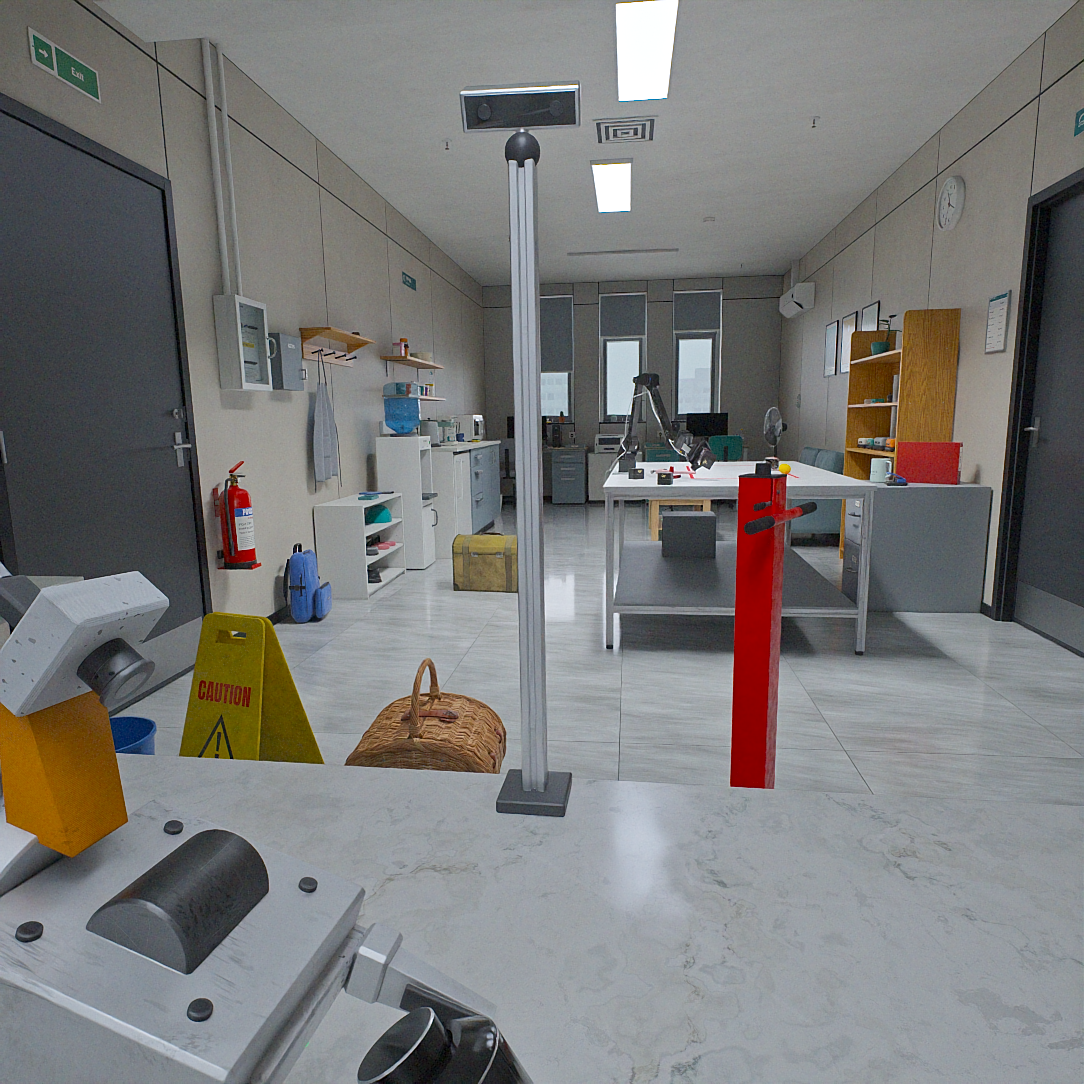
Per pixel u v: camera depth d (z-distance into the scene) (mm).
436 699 2123
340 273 5007
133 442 2924
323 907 233
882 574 4092
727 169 5341
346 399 5120
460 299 8563
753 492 1261
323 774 701
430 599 4596
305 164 4462
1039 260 3586
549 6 2770
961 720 2654
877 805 629
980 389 4102
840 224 6839
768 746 1330
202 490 3395
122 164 2839
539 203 6102
